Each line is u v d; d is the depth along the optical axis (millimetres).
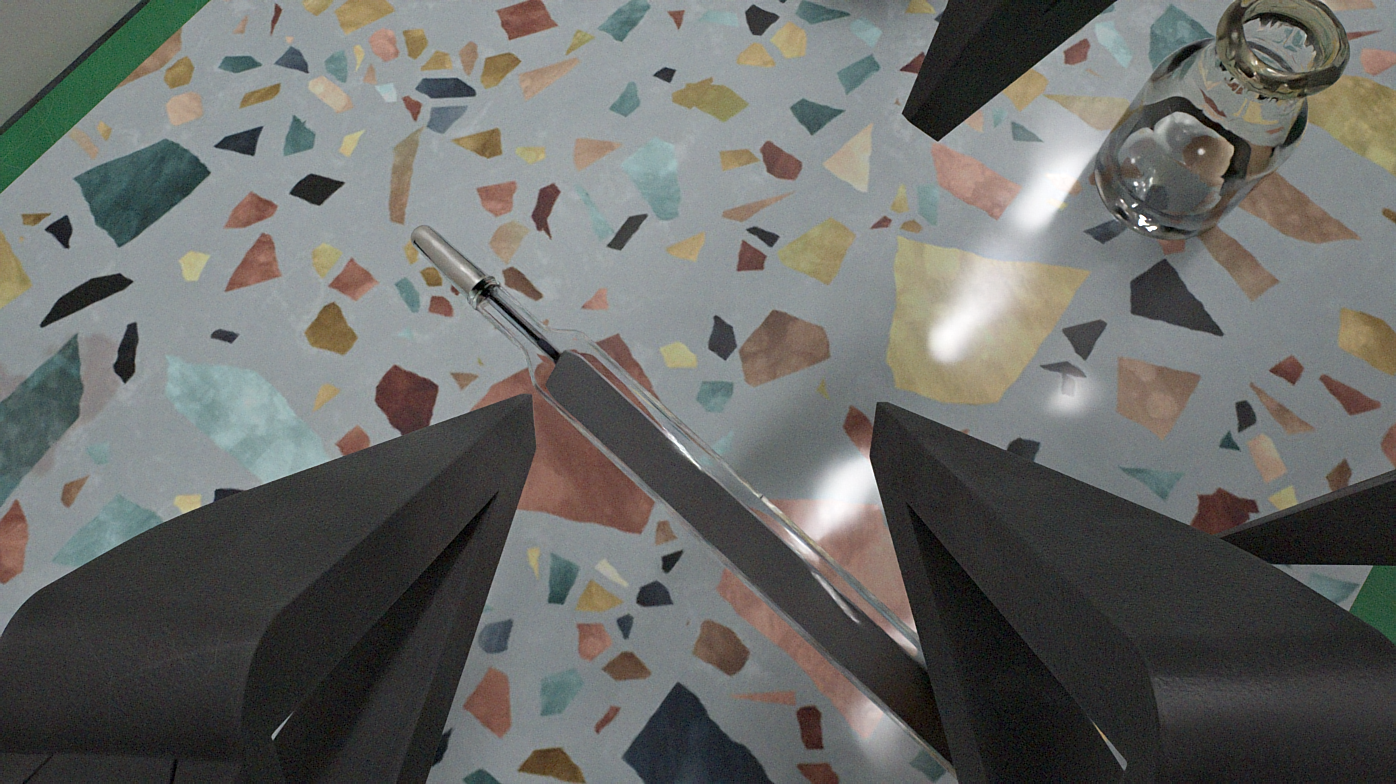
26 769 70
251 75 276
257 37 280
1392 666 70
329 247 258
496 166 264
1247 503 231
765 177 261
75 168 268
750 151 264
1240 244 252
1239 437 236
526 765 216
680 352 246
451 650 117
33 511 237
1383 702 69
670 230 257
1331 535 88
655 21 278
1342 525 87
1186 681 69
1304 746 68
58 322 253
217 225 261
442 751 217
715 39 276
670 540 231
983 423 239
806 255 254
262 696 73
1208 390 240
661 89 271
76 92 277
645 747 217
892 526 136
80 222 262
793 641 223
